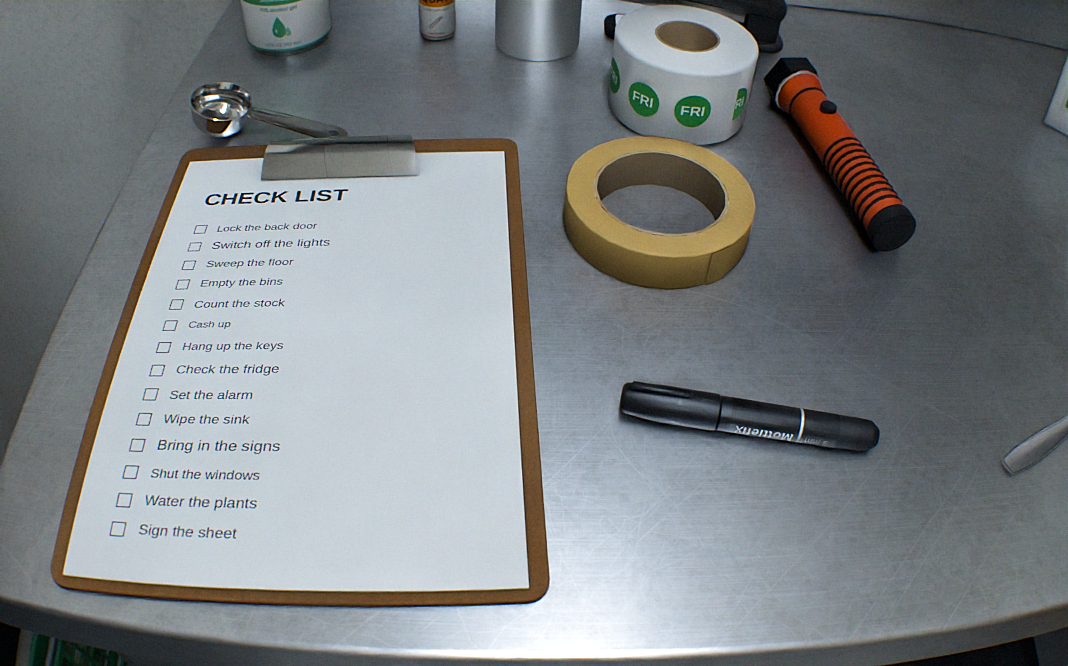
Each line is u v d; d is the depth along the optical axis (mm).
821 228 507
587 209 470
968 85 653
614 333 440
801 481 380
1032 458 385
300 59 624
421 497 362
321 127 549
